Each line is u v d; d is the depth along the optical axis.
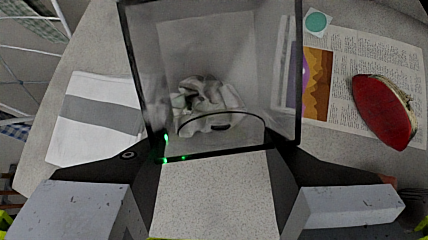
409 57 0.350
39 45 0.948
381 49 0.361
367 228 0.069
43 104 0.429
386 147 0.324
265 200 0.333
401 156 0.318
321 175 0.082
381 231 0.068
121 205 0.069
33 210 0.065
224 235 0.329
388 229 0.068
